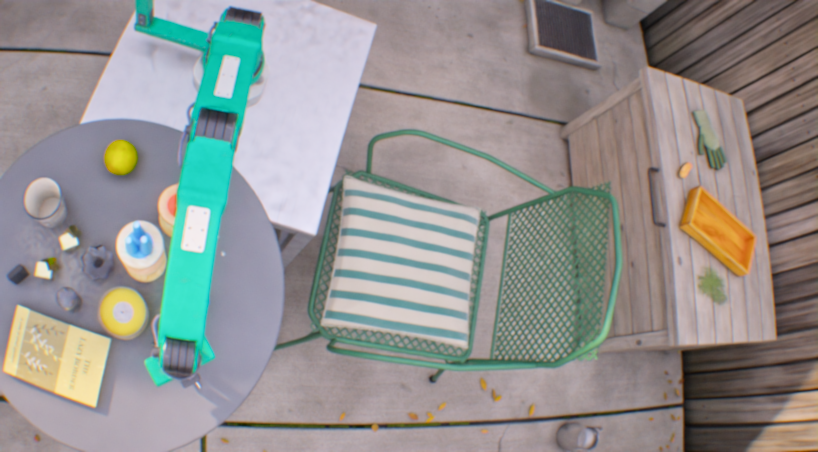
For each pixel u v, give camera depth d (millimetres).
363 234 1422
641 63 2694
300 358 1789
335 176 1978
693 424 2280
